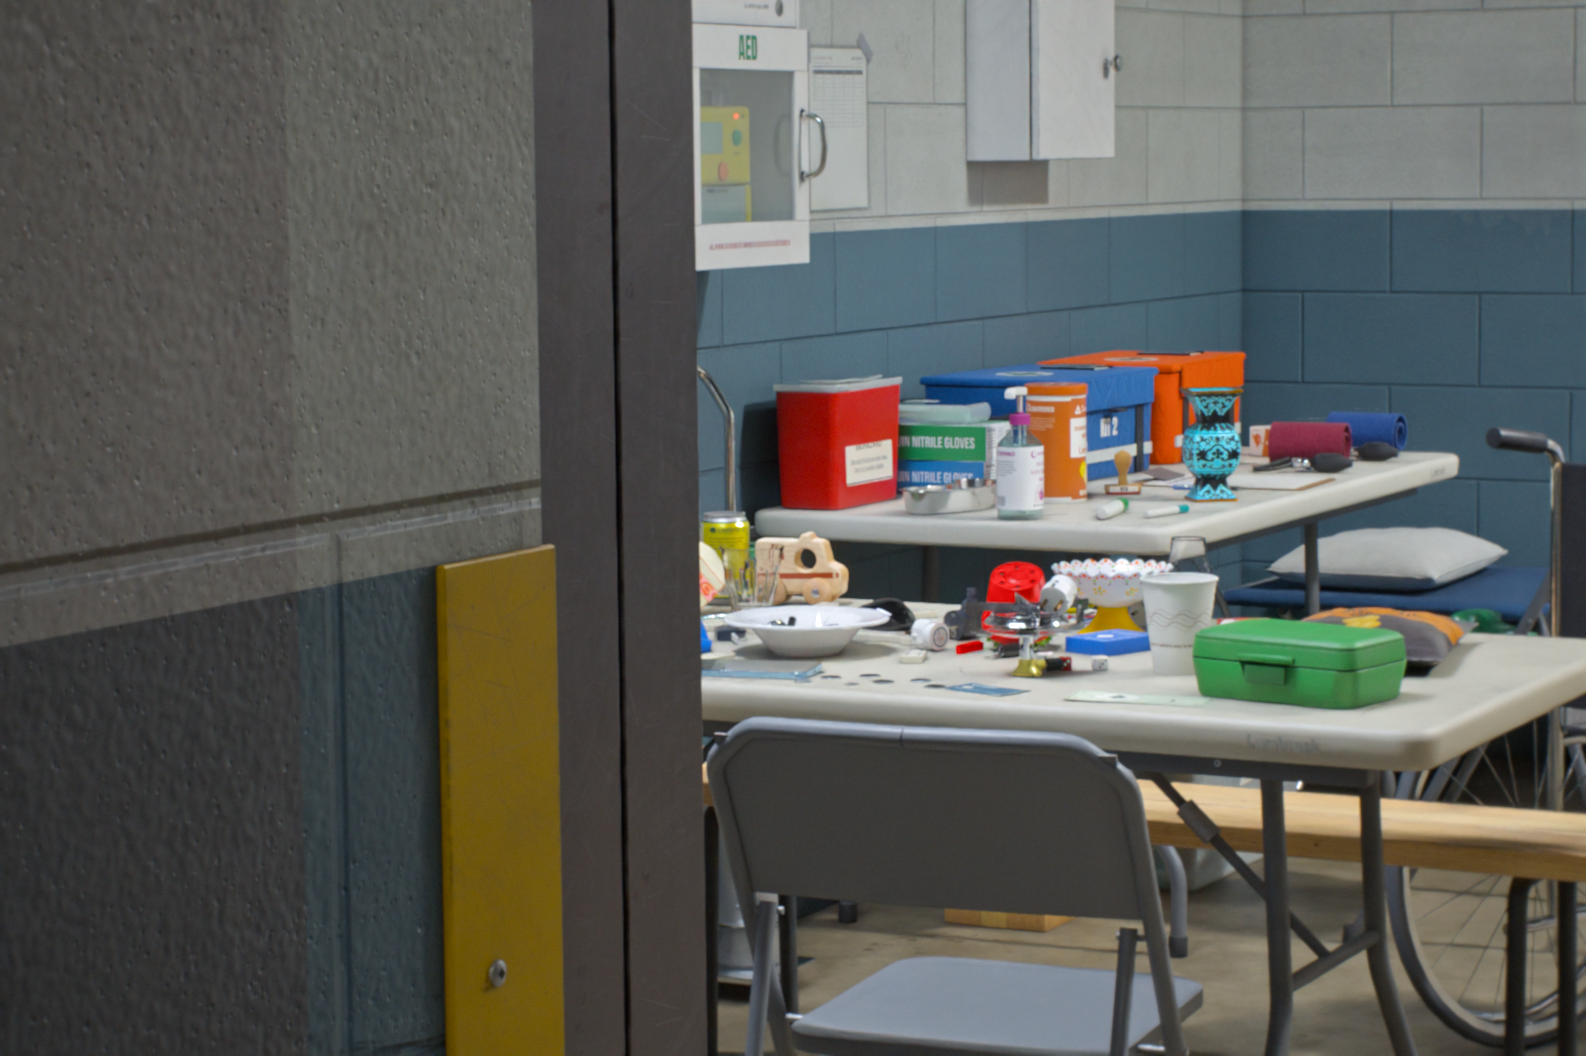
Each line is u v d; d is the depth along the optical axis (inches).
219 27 44.65
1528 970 231.15
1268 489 249.01
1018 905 141.75
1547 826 184.89
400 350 48.39
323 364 46.86
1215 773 152.88
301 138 46.24
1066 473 241.06
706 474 235.23
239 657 45.52
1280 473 261.71
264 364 45.74
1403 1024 172.08
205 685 44.93
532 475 51.43
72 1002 42.90
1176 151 303.76
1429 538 296.33
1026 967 157.18
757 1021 145.56
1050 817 138.77
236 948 45.71
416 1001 49.35
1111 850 138.90
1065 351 285.16
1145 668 164.58
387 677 48.43
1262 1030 216.24
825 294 248.91
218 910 45.34
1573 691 163.76
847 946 240.31
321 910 47.30
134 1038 43.96
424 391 48.94
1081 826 138.61
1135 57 295.22
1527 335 306.48
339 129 46.96
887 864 142.80
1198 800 193.34
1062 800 138.14
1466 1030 207.33
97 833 43.18
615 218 85.13
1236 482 253.31
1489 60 305.73
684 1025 89.47
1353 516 315.43
